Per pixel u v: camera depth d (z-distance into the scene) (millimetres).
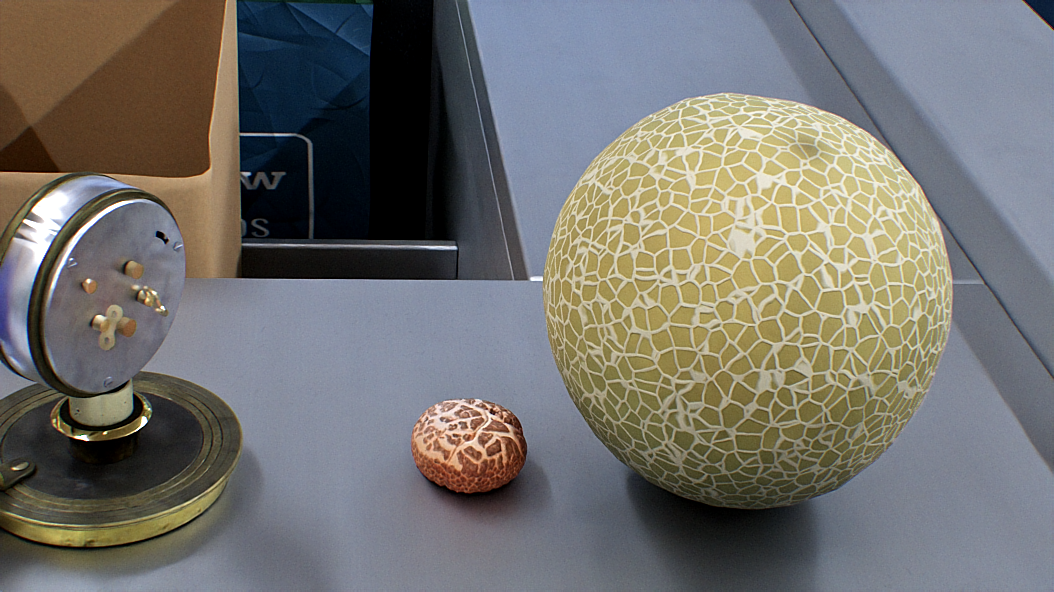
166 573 593
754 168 578
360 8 1158
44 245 572
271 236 1229
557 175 893
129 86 1072
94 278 586
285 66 1170
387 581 596
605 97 989
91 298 588
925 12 1041
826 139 595
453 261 1173
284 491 637
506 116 956
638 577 607
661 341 573
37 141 1083
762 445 579
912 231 590
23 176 760
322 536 615
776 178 575
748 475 590
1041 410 723
